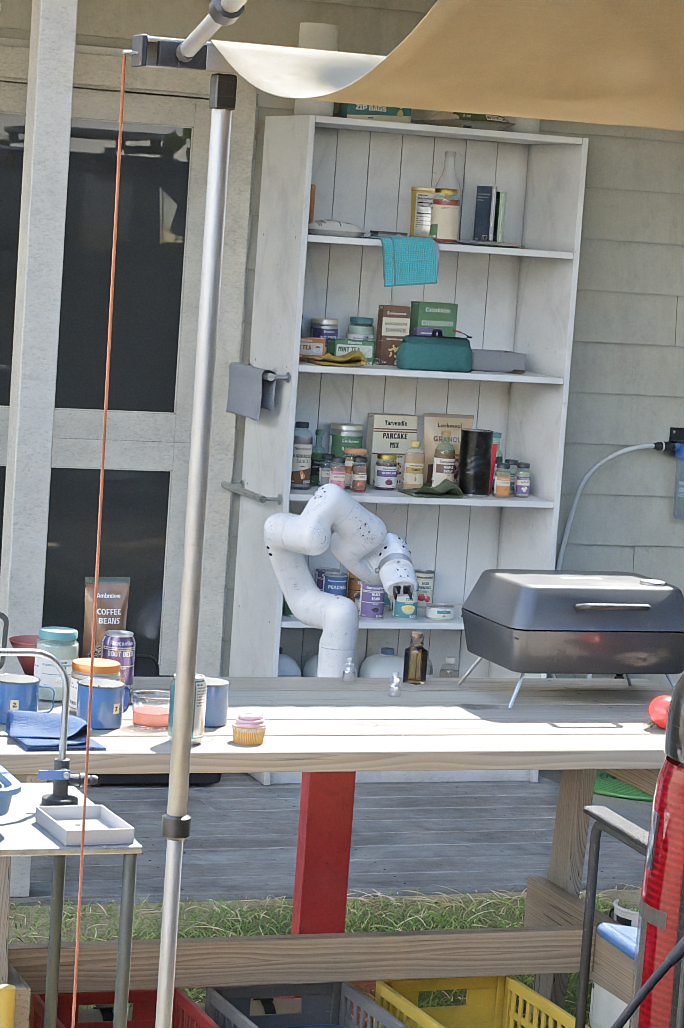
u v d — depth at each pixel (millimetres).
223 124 3276
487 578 5486
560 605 5337
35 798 4347
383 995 5345
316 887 5726
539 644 5318
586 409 8603
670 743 2038
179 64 3239
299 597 5749
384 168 8201
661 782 2048
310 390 8208
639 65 2767
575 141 7993
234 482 8204
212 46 3250
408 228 8254
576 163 8037
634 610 5342
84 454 8022
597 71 2778
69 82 6244
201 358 3308
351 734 4970
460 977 5445
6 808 4085
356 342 8009
